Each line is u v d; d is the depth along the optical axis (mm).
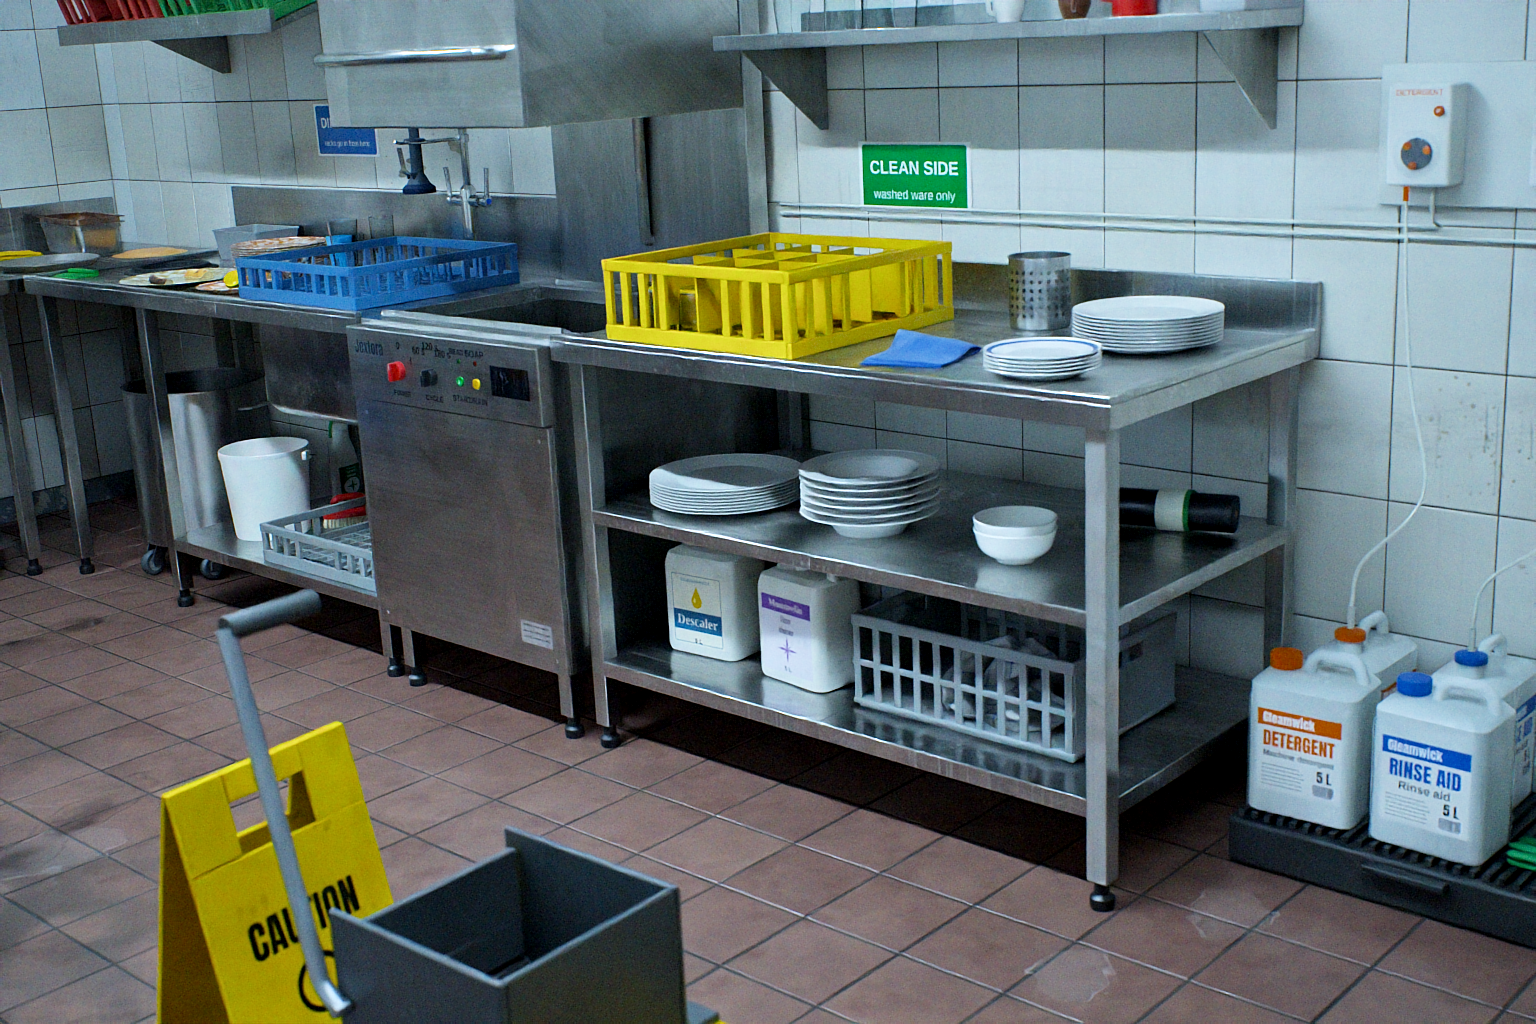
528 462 3740
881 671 3507
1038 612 2983
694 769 3709
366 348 4019
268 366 4542
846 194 3965
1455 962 2823
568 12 3568
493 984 1811
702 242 4154
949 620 3654
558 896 2133
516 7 3471
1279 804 3132
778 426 4149
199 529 5004
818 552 3319
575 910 2118
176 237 5910
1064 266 3456
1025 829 3360
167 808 2205
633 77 3720
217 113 5583
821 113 3930
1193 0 3293
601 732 3932
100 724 4125
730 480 3667
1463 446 3155
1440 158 2984
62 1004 2902
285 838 1981
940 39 3343
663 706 4067
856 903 3107
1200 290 3409
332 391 4374
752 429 4138
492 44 3531
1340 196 3205
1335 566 3372
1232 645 3559
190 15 4619
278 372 4517
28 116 5861
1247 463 3448
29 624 4893
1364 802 3096
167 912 2278
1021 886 3140
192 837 2220
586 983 1903
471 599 3983
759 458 3813
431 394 3894
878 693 3414
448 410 3866
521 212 4683
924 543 3343
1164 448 3564
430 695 4208
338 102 3913
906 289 3549
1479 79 2985
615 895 2063
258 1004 2263
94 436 6185
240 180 5579
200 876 2225
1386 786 2990
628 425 3843
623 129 4246
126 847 3475
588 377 3639
